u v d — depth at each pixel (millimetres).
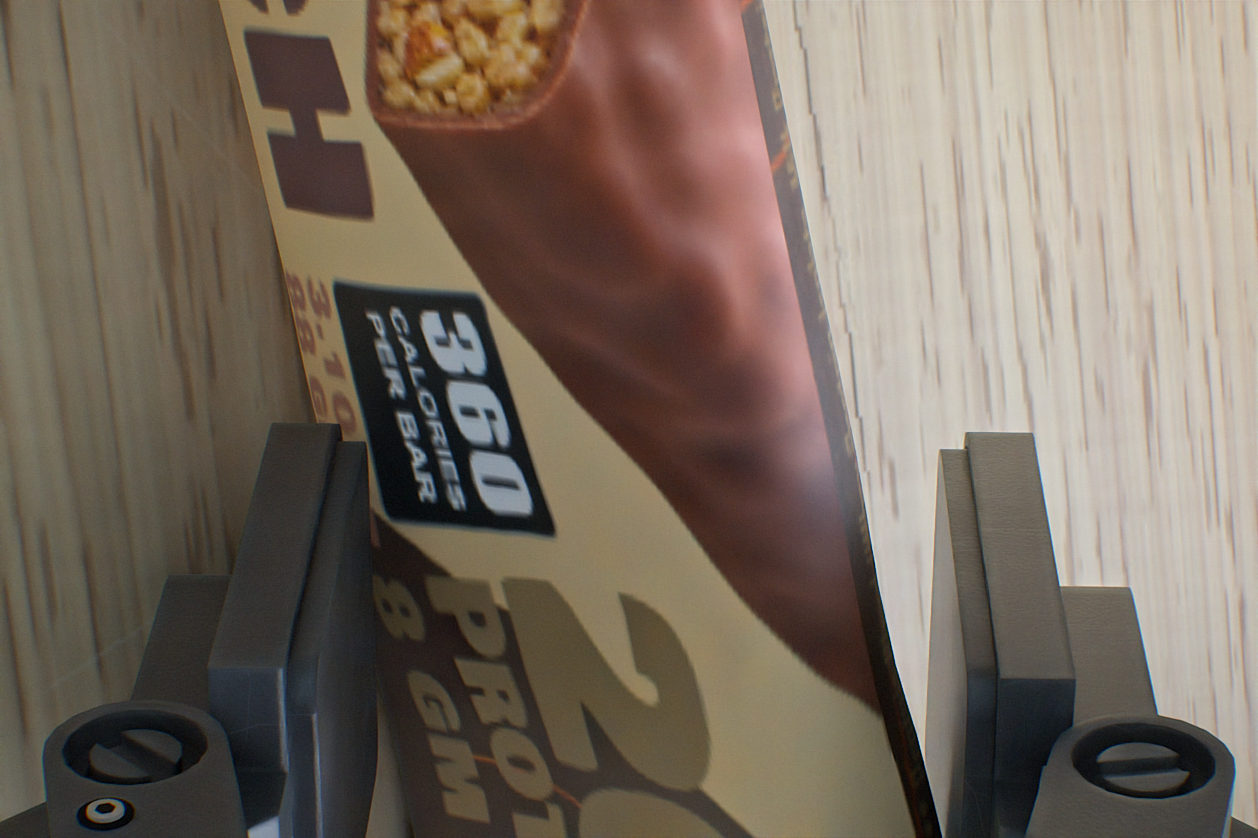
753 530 240
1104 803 223
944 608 258
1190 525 355
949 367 330
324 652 239
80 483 270
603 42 233
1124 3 341
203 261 275
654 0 230
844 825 247
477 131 243
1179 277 350
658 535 246
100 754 228
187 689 245
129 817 220
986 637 239
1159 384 350
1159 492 351
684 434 240
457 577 266
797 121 315
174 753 228
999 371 335
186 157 273
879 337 324
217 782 224
